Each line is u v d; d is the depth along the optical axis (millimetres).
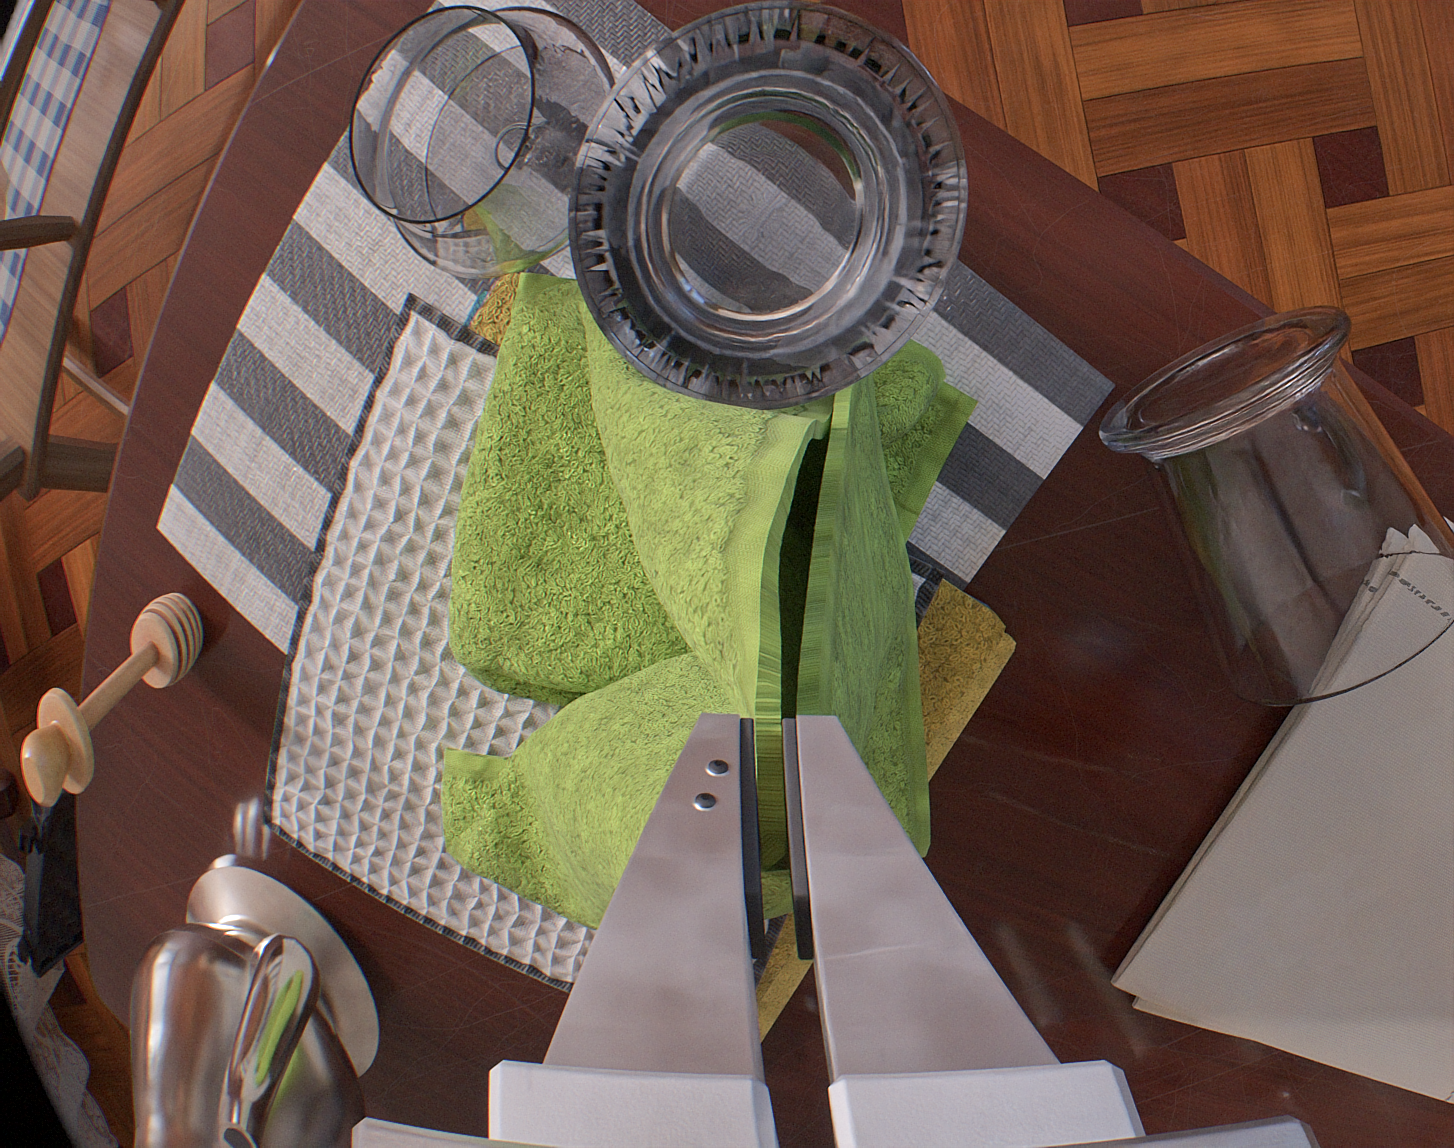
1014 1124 99
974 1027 112
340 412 271
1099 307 374
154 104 633
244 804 268
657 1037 97
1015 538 377
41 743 130
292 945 217
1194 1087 451
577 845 239
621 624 288
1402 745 448
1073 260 367
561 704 300
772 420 216
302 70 240
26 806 599
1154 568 399
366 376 273
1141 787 414
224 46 672
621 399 221
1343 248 1239
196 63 656
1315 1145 92
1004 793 393
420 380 276
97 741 227
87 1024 633
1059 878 407
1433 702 449
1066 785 402
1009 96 1063
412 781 291
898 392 332
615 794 222
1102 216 368
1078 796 404
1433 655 442
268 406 257
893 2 996
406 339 274
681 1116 87
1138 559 396
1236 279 1197
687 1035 99
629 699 264
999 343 361
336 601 272
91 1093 597
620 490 215
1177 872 427
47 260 288
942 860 388
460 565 266
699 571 177
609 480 283
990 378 362
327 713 273
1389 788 450
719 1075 94
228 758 264
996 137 350
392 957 302
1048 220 361
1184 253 386
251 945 232
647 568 194
